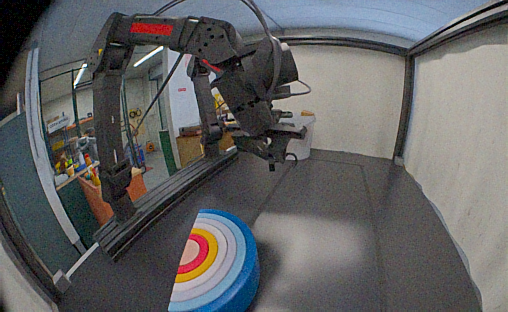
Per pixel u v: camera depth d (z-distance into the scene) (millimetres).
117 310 164
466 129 295
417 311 199
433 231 359
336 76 711
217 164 616
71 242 760
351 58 646
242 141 311
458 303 185
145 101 3773
